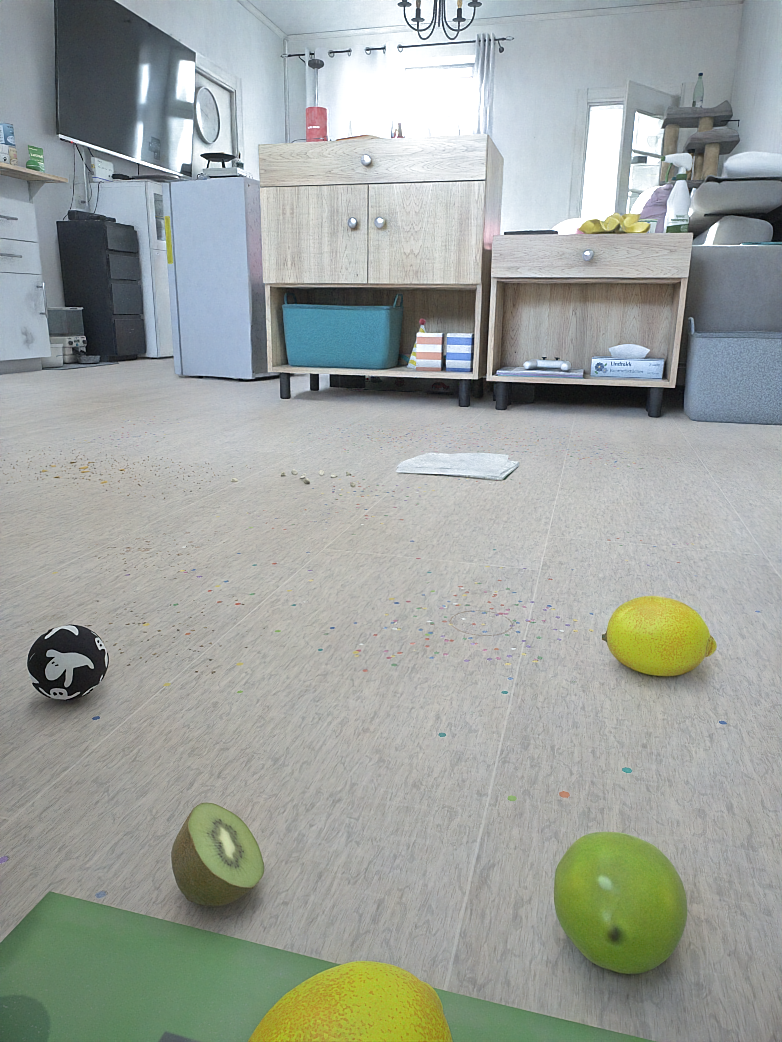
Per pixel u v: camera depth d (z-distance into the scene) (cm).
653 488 145.0
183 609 84.5
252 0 621.8
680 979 38.5
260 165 252.9
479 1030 35.2
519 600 88.4
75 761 56.2
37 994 36.7
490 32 658.6
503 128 676.3
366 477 151.3
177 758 56.7
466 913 42.5
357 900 43.4
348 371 266.3
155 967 38.3
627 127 596.8
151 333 467.8
